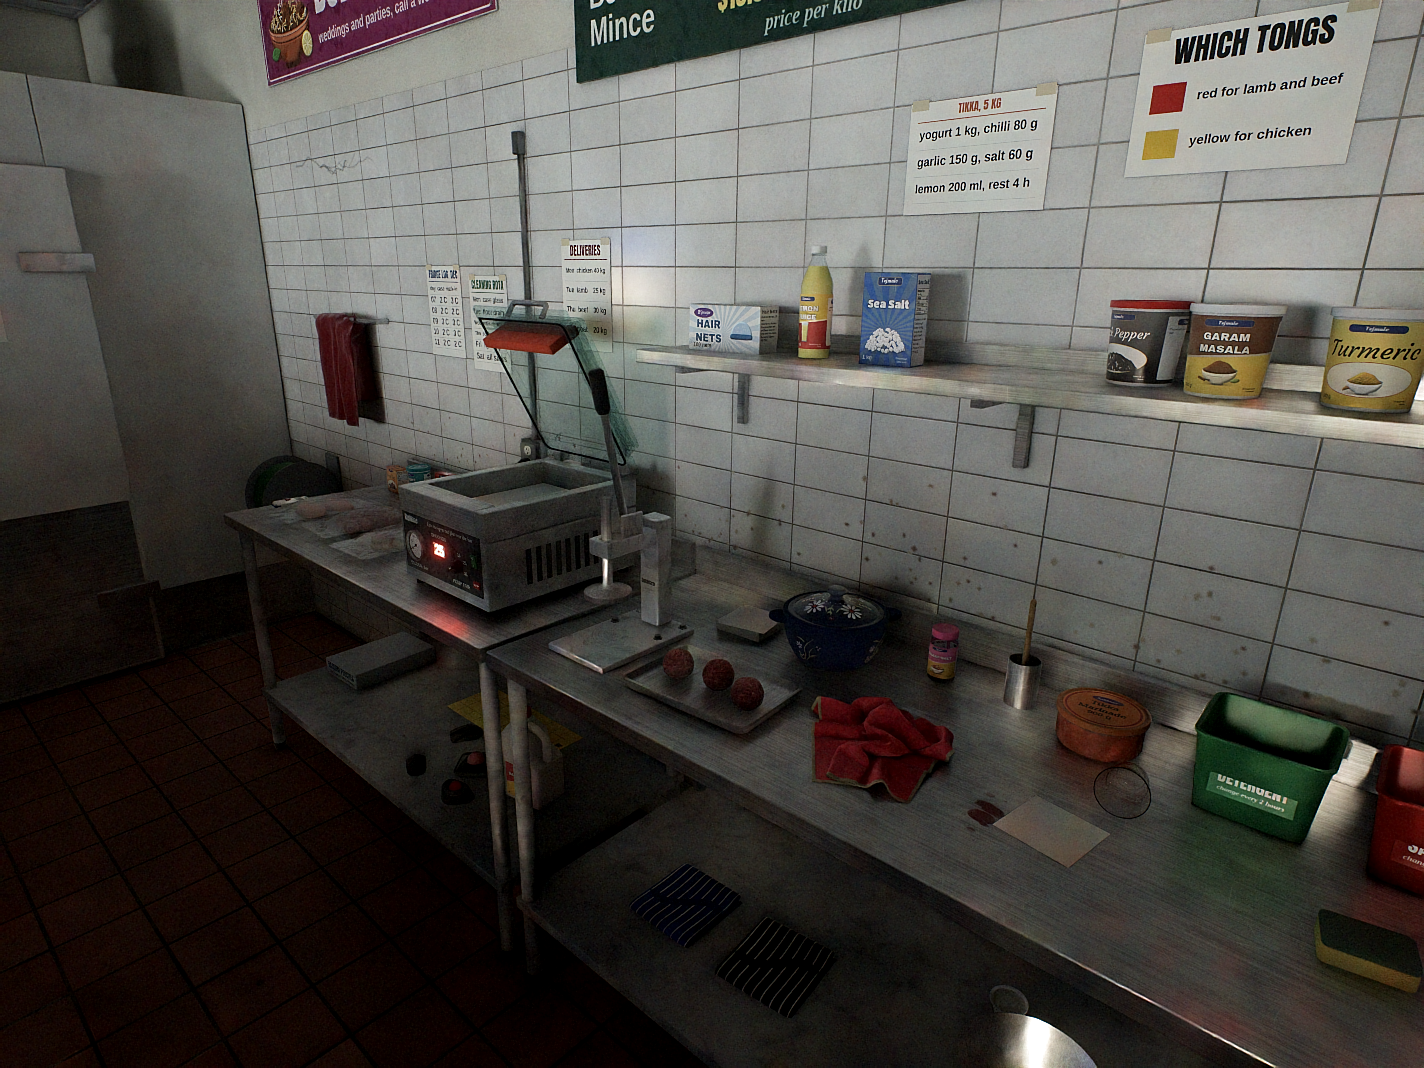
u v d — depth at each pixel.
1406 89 1.134
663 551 1.832
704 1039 1.620
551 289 2.445
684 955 1.819
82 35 4.761
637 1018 1.954
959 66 1.525
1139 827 1.235
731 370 1.692
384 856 2.485
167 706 3.323
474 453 2.923
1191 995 0.946
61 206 3.107
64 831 2.580
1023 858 1.166
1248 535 1.378
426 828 2.251
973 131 1.531
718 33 1.845
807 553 2.014
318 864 2.449
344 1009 1.969
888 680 1.675
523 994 2.016
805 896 1.996
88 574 3.418
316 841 2.547
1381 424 1.016
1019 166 1.490
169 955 2.119
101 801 2.727
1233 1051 0.888
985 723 1.518
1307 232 1.240
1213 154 1.294
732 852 2.145
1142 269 1.397
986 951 1.839
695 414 2.164
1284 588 1.359
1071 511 1.565
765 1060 1.578
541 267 2.454
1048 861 1.161
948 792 1.313
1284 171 1.242
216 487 3.803
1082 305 1.473
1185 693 1.479
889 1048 1.605
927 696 1.613
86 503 3.363
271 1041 1.886
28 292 3.089
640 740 1.479
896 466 1.796
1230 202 1.295
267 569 4.050
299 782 2.840
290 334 3.740
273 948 2.144
